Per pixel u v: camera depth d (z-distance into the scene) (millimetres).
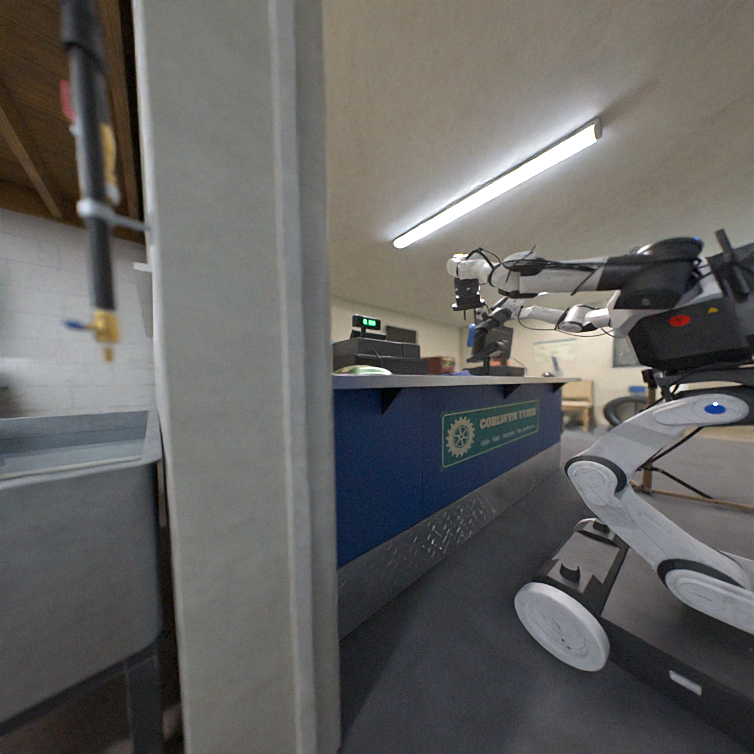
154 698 449
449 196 1553
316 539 435
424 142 1200
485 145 1217
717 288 520
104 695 579
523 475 1559
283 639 404
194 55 302
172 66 290
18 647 345
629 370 3487
